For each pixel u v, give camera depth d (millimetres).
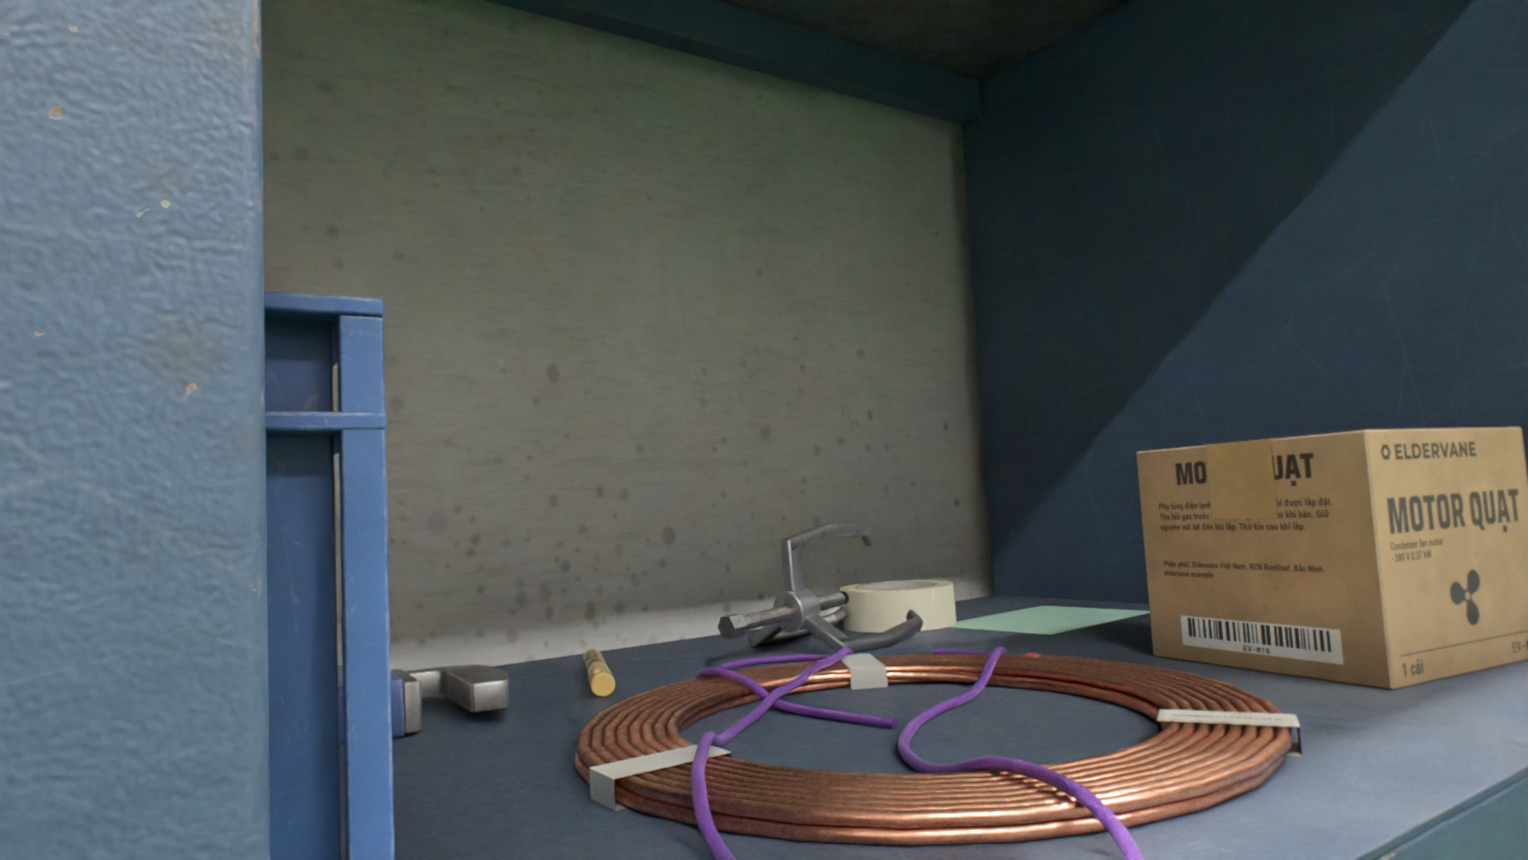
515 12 928
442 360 856
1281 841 326
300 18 815
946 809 340
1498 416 758
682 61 1033
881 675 634
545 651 883
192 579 129
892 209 1190
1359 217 841
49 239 124
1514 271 750
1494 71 761
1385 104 825
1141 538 1015
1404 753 421
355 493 196
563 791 431
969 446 1227
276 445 197
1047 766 387
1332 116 860
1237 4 932
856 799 357
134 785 123
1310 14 876
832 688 636
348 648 192
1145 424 1012
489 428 874
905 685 635
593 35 975
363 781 191
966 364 1239
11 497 119
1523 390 745
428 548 833
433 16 882
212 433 132
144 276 129
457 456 855
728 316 1035
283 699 193
